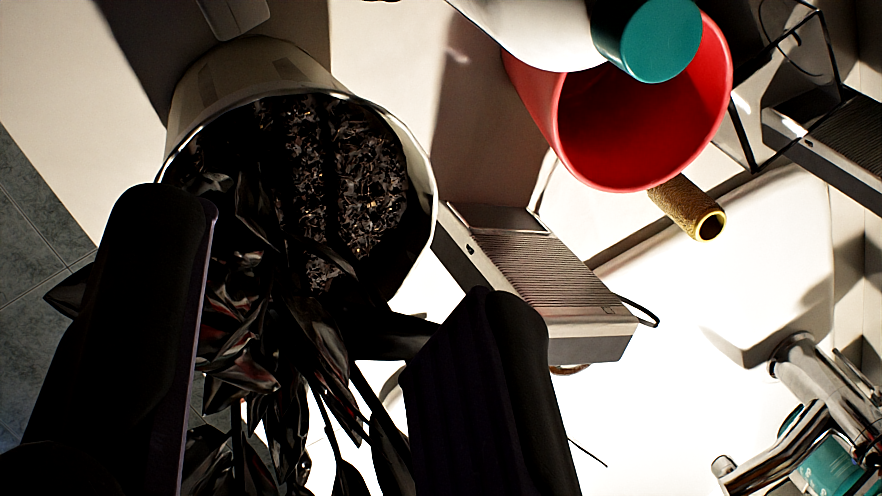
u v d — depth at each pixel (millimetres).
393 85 455
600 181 421
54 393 83
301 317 270
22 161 1248
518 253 468
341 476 268
